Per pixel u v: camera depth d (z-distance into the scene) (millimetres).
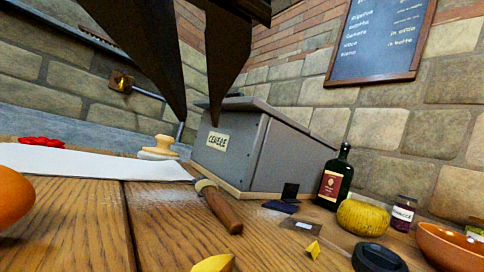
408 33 569
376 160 573
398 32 590
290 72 936
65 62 822
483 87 434
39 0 738
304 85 849
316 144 450
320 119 746
